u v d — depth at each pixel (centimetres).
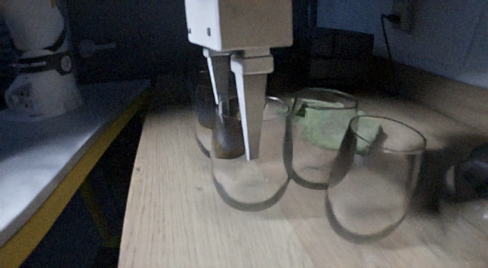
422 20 56.2
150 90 74.4
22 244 20.5
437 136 41.6
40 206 23.7
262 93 16.6
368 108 55.3
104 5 83.6
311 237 21.7
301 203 26.2
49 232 113.6
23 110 45.4
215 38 13.5
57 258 99.5
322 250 20.2
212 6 12.8
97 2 81.9
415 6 57.2
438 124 47.4
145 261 18.7
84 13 81.8
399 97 65.9
